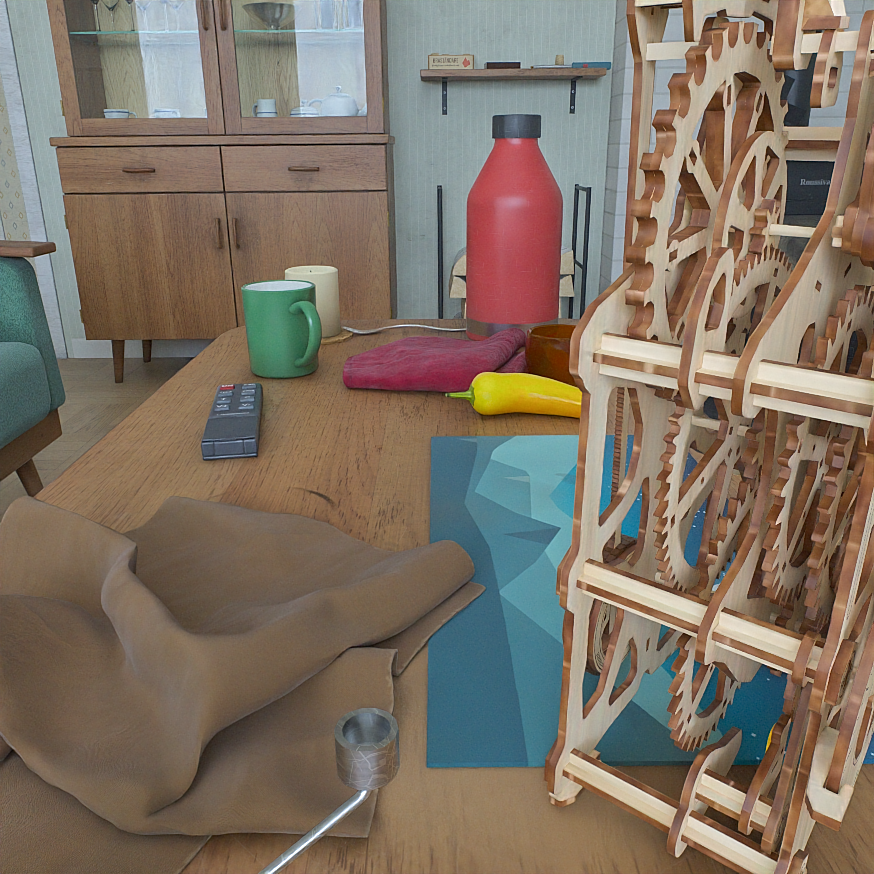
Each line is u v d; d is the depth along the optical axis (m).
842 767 0.208
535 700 0.352
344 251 2.482
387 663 0.348
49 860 0.276
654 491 0.301
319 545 0.491
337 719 0.339
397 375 0.802
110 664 0.376
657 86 2.524
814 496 0.274
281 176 2.404
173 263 2.493
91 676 0.366
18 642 0.351
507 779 0.312
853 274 0.272
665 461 0.237
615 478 0.329
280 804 0.285
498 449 0.647
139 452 0.654
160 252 2.481
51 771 0.304
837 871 0.271
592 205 2.841
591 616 0.332
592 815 0.295
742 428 0.283
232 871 0.273
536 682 0.364
